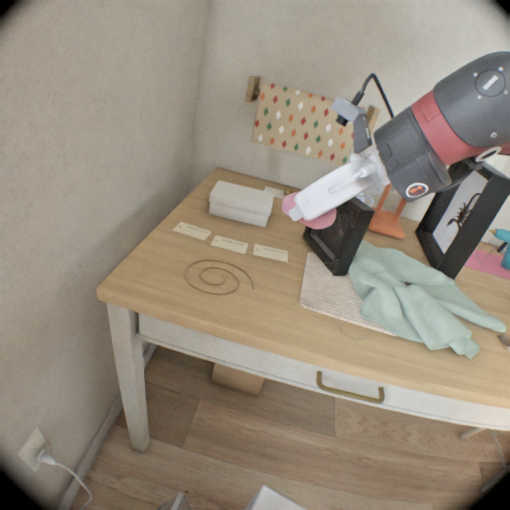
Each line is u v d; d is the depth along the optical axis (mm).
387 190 861
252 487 882
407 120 310
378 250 774
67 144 459
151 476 849
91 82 466
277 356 529
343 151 853
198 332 536
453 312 610
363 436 1090
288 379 563
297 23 797
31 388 508
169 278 541
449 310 611
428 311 556
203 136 1024
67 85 417
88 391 745
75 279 582
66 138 452
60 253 516
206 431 1007
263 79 895
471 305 644
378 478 961
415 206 1007
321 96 818
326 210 333
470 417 530
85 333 670
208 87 936
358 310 566
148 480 838
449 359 506
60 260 521
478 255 897
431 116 289
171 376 1154
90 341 701
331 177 320
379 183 393
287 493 884
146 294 498
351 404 1201
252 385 1131
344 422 1128
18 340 453
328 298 578
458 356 516
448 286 701
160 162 830
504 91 239
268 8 790
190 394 1109
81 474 766
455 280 741
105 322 758
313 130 841
